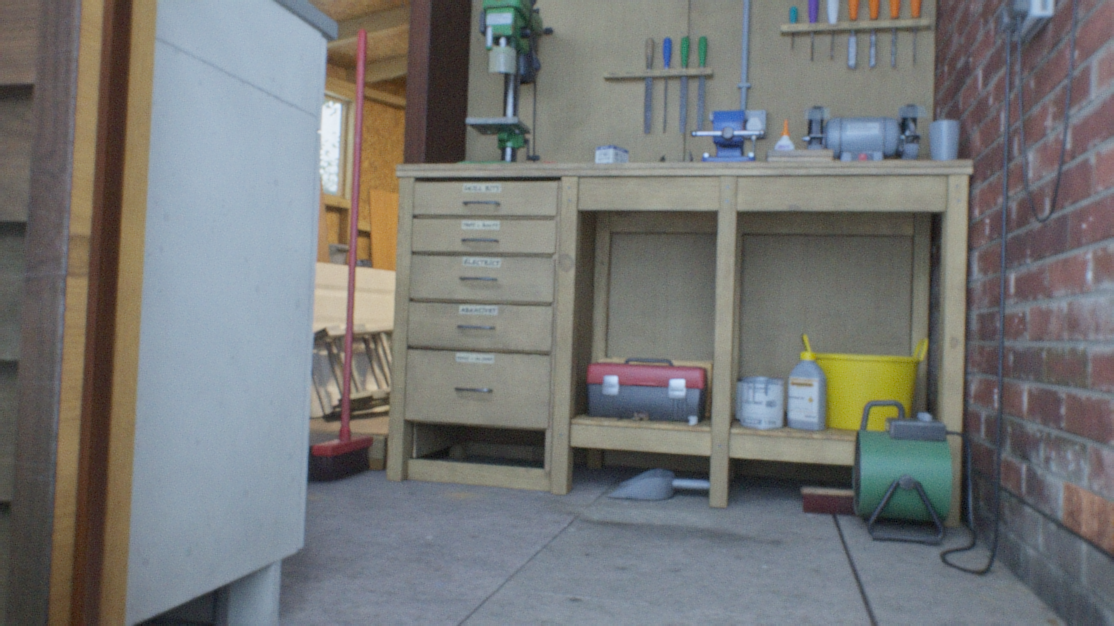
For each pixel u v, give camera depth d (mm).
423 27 2767
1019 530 1709
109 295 816
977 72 2186
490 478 2485
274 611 1250
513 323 2433
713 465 2305
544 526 2002
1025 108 1757
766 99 2875
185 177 1033
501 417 2431
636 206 2385
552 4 3055
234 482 1146
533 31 2779
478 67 3109
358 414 4371
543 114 3047
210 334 1088
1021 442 1712
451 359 2470
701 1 2936
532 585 1535
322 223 4571
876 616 1432
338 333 4071
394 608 1378
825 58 2837
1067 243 1488
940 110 2669
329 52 5077
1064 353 1479
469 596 1455
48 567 776
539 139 3047
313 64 1310
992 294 1973
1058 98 1552
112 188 815
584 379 2816
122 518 861
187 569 1058
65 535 791
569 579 1581
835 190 2267
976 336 2116
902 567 1754
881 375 2351
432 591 1475
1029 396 1670
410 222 2527
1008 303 1838
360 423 3972
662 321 2940
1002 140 1926
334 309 4402
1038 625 1416
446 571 1600
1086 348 1380
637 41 2981
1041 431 1593
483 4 2710
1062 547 1461
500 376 2436
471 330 2460
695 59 2933
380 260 4890
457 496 2322
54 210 787
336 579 1523
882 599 1528
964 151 2309
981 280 2091
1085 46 1426
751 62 2891
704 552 1819
